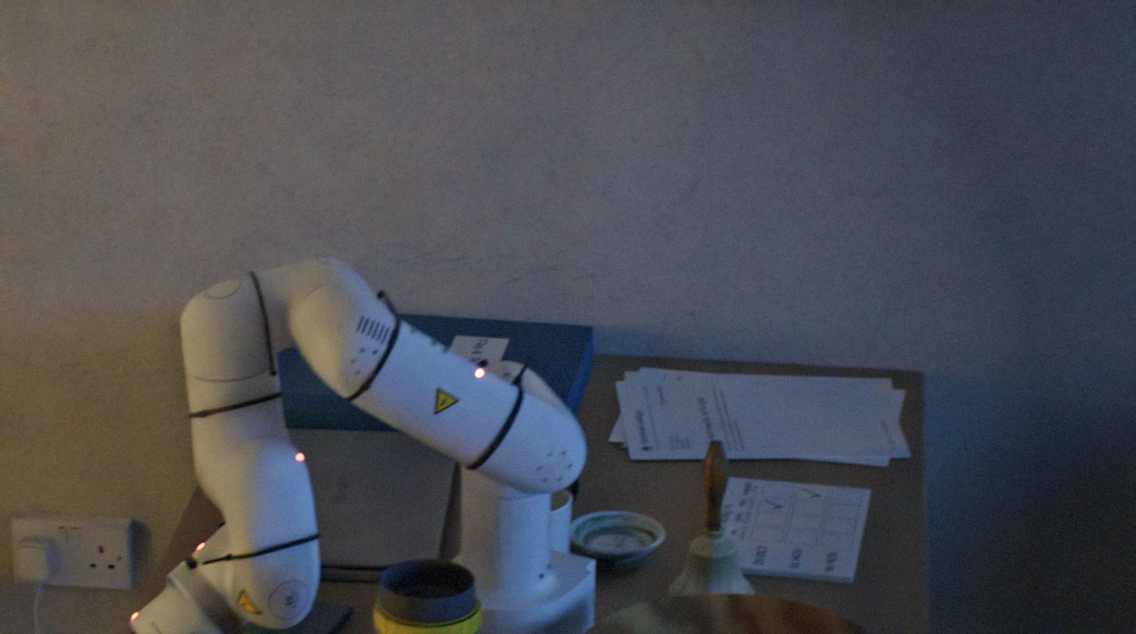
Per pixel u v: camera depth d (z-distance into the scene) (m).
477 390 2.645
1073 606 3.640
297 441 3.340
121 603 3.869
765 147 3.488
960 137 3.441
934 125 3.442
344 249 3.629
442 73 3.523
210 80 3.576
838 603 3.020
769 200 3.512
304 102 3.566
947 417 3.576
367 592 3.064
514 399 2.662
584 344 3.513
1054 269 3.482
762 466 3.315
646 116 3.499
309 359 2.643
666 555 3.125
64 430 3.788
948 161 3.455
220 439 2.716
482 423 2.652
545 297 3.608
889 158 3.466
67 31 3.584
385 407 2.632
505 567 2.828
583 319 3.610
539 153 3.540
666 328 3.596
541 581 2.850
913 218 3.489
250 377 2.695
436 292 3.630
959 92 3.421
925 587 3.048
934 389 3.565
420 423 2.644
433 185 3.578
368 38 3.522
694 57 3.462
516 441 2.667
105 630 3.889
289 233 3.634
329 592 3.065
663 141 3.507
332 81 3.550
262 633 2.976
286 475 2.695
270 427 2.723
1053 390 3.539
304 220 3.624
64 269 3.703
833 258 3.525
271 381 2.712
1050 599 3.642
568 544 3.034
